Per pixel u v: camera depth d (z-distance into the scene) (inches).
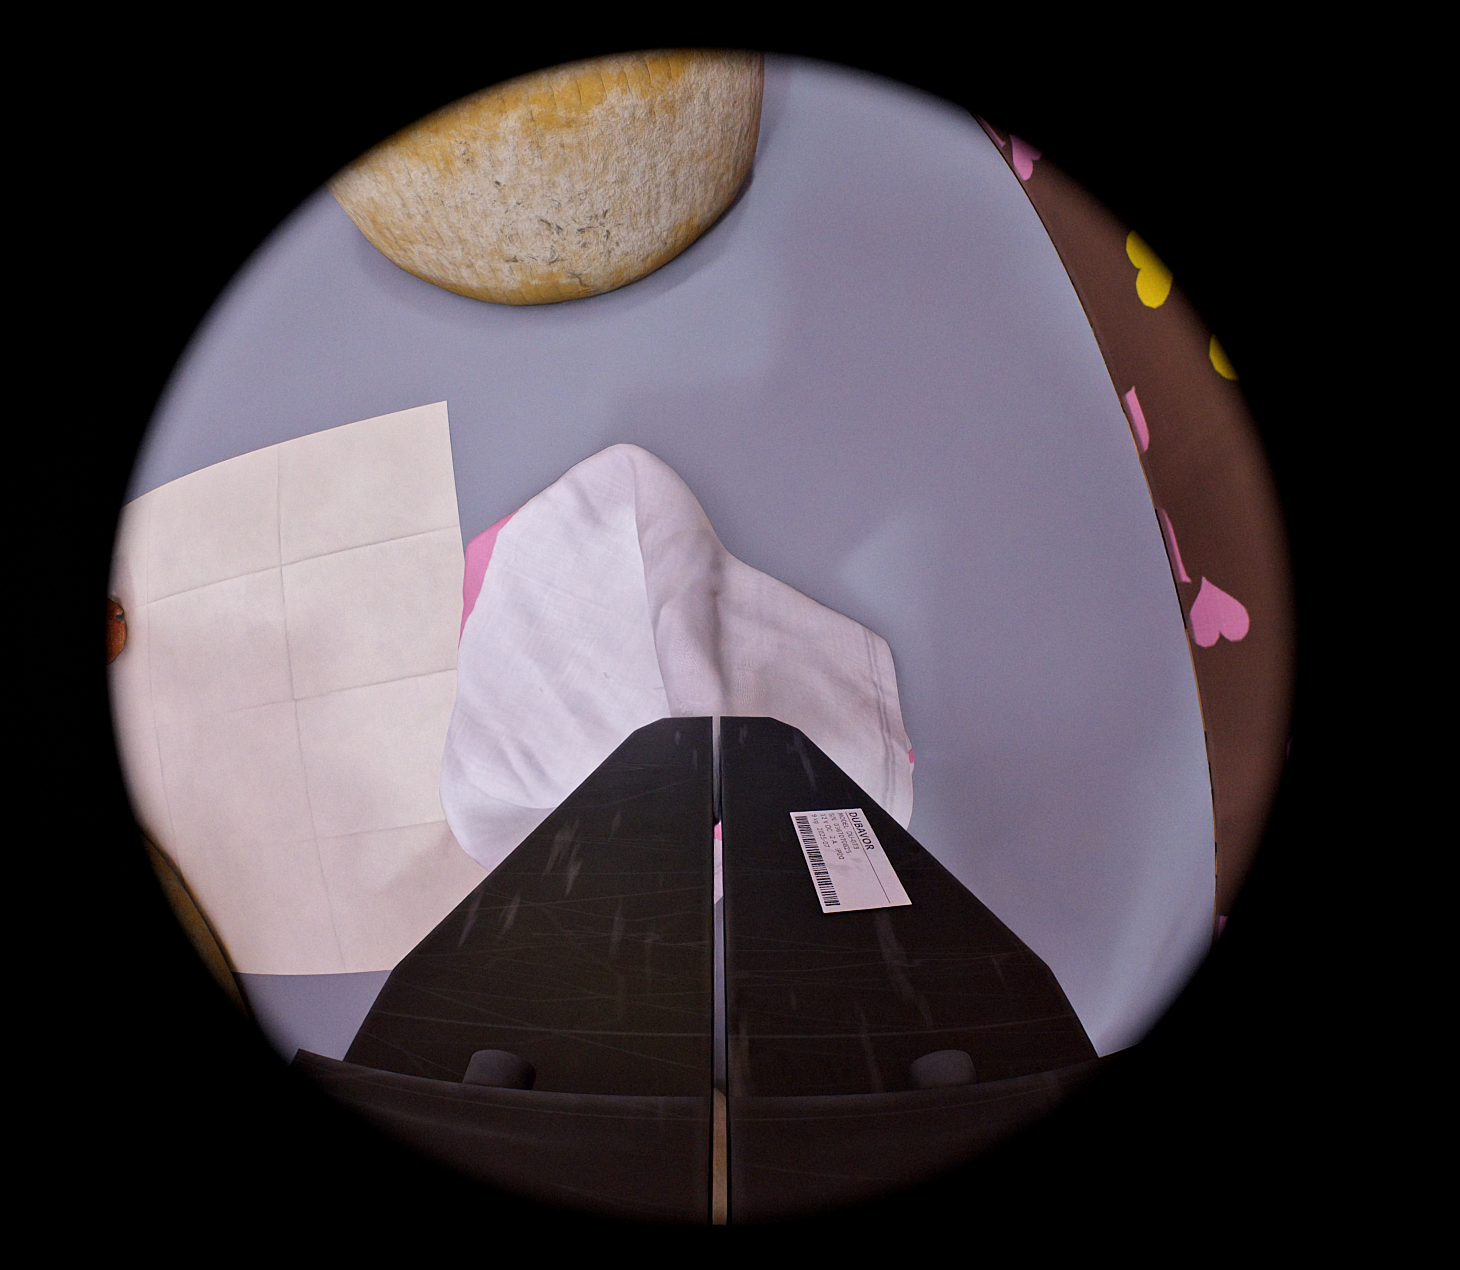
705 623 5.01
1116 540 7.67
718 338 7.75
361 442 7.42
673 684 4.52
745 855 2.61
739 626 5.85
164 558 7.16
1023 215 8.22
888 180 8.16
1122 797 7.30
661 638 4.82
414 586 7.25
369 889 6.84
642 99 4.65
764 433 7.63
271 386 7.48
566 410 7.57
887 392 7.75
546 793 6.15
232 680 7.03
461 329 7.64
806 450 7.62
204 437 7.37
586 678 6.35
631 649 6.45
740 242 7.92
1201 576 7.13
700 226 7.23
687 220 6.84
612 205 5.92
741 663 5.25
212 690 7.01
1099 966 7.05
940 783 7.24
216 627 7.09
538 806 6.27
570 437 7.53
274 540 7.24
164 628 7.06
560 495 6.60
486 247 6.14
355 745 7.02
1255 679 6.35
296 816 6.90
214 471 7.31
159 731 6.91
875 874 2.45
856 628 6.87
